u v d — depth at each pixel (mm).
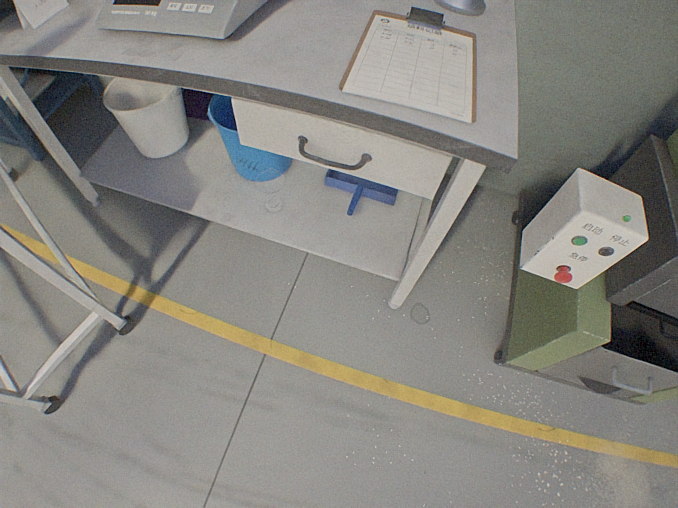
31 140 1354
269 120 653
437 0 721
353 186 1179
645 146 696
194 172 1223
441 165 614
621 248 581
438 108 536
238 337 1164
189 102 1391
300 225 1146
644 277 620
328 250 1112
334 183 1198
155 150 1203
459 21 694
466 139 514
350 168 642
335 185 1205
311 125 633
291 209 1171
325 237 1131
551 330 818
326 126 624
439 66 592
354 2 700
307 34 623
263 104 624
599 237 583
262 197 1187
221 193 1187
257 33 620
